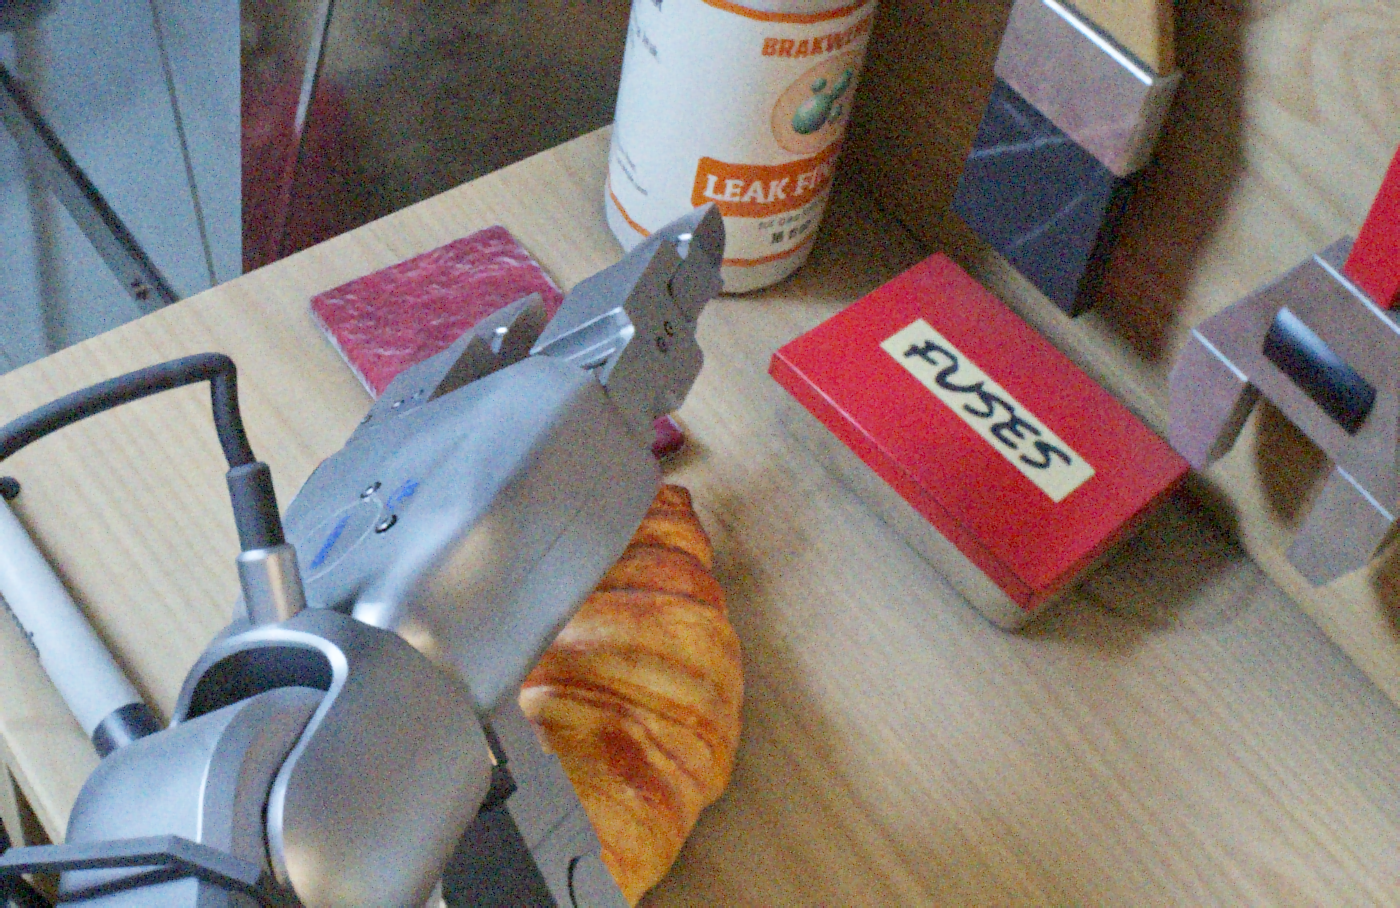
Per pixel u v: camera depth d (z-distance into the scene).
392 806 0.315
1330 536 0.449
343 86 0.713
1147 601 0.512
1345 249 0.427
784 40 0.519
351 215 0.764
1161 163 0.502
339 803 0.309
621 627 0.457
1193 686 0.491
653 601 0.462
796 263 0.593
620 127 0.584
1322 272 0.425
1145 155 0.479
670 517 0.499
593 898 0.371
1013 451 0.513
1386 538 0.436
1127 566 0.520
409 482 0.376
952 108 0.573
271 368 0.571
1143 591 0.514
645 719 0.450
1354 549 0.442
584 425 0.377
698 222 0.451
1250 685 0.491
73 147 0.883
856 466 0.530
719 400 0.564
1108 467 0.509
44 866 0.310
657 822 0.439
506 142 0.787
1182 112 0.489
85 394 0.339
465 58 0.739
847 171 0.631
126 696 0.475
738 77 0.531
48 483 0.541
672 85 0.547
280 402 0.562
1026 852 0.458
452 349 0.470
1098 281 0.512
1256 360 0.454
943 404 0.525
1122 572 0.519
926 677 0.496
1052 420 0.521
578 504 0.368
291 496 0.538
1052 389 0.529
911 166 0.600
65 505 0.536
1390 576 0.471
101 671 0.479
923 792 0.472
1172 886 0.449
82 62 0.827
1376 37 0.421
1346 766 0.471
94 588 0.516
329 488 0.407
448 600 0.350
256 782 0.309
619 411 0.386
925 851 0.460
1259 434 0.502
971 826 0.464
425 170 0.771
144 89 0.772
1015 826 0.464
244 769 0.308
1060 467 0.509
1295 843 0.456
